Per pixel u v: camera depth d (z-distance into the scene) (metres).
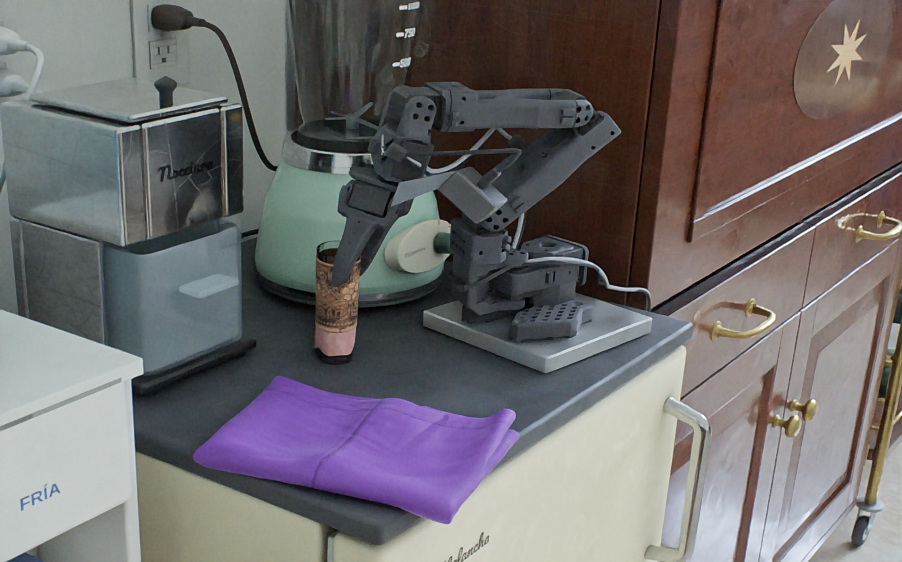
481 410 1.015
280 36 1.422
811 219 1.689
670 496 1.492
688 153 1.265
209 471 0.924
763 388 1.694
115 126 0.930
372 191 1.024
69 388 0.804
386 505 0.871
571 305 1.151
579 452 1.080
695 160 1.284
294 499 0.884
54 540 0.952
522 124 1.045
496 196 1.008
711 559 1.686
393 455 0.920
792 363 1.746
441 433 0.957
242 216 1.450
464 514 0.942
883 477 2.599
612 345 1.143
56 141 0.963
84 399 0.817
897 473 2.618
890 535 2.386
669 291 1.320
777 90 1.419
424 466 0.907
